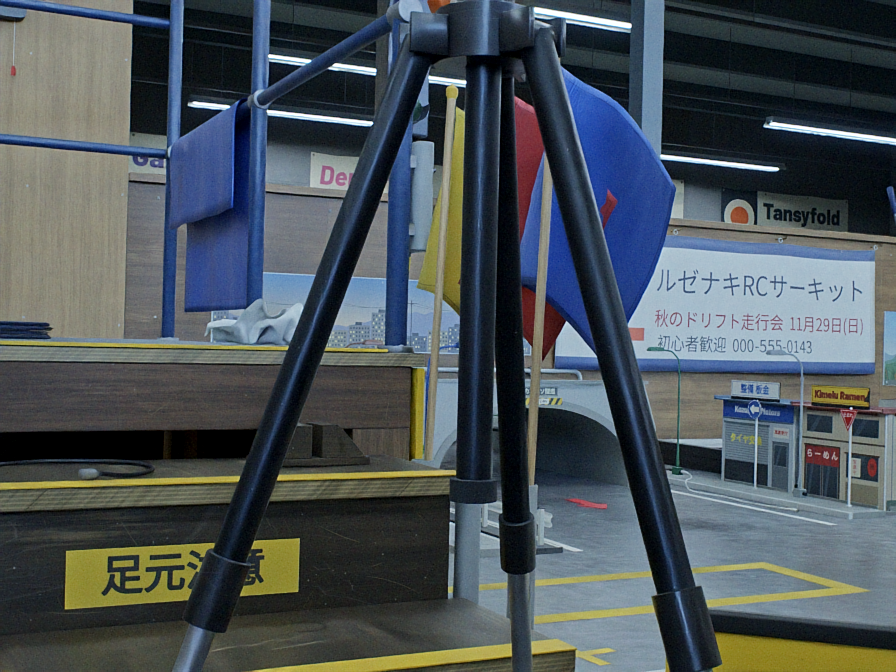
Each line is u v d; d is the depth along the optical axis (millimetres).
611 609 2035
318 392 1620
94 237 3789
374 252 4221
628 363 690
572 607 2045
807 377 5125
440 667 1125
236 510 729
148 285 3865
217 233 2732
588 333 1427
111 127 3812
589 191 718
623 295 1380
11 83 3676
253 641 1193
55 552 1228
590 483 3890
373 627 1263
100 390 1491
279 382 739
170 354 1528
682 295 4791
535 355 1351
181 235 3913
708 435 4887
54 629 1228
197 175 2748
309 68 2064
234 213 2600
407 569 1407
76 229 3764
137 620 1266
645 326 4702
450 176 1616
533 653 1168
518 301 872
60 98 3742
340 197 4144
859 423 3405
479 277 770
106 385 1494
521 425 902
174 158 2973
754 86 15777
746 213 17614
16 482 1252
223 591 721
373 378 1656
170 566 1281
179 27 3094
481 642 1211
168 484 1270
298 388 737
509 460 910
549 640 1219
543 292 1353
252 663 1112
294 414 738
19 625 1213
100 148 3028
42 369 1460
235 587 725
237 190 2583
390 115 755
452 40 758
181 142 2908
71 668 1081
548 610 2017
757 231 4977
